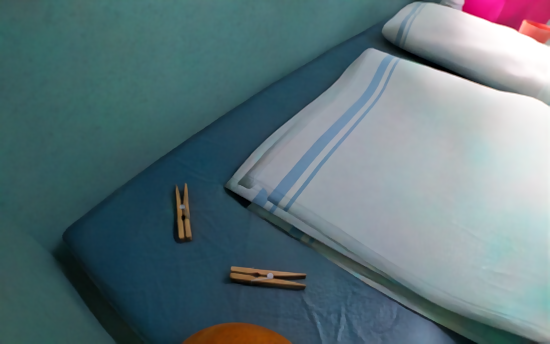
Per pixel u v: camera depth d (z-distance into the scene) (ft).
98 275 0.843
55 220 1.002
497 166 1.178
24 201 0.858
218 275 0.892
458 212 1.055
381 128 1.367
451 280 0.856
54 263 0.974
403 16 2.136
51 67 0.750
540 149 1.143
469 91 1.414
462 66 1.968
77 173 1.010
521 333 0.664
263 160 1.171
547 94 1.712
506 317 0.710
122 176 1.226
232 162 1.224
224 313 0.813
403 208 1.057
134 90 1.069
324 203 1.042
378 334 0.800
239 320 0.803
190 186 1.124
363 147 1.257
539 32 2.592
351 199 1.059
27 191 0.853
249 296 0.856
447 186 1.153
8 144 0.740
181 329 0.764
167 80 1.187
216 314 0.809
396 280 0.875
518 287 0.759
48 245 1.016
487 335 0.778
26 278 0.572
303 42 1.966
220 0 1.185
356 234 0.976
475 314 0.758
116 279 0.834
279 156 1.175
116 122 1.068
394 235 0.979
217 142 1.298
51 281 0.746
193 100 1.386
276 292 0.871
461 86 1.441
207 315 0.803
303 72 1.797
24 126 0.759
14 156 0.769
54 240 1.033
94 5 0.766
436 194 1.122
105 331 0.872
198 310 0.810
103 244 0.906
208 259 0.925
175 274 0.876
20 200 0.843
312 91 1.653
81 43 0.794
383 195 1.092
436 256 0.922
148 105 1.168
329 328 0.806
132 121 1.135
